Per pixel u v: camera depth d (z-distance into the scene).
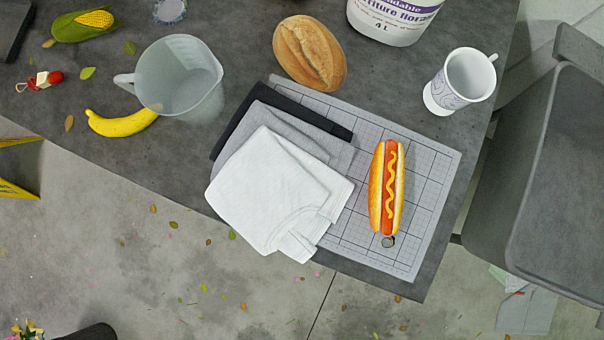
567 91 0.740
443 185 0.634
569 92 0.739
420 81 0.647
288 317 1.504
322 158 0.618
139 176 0.638
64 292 1.508
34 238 1.522
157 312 1.504
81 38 0.629
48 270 1.513
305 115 0.618
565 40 0.654
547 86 0.669
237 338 1.498
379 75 0.648
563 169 0.907
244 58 0.650
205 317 1.504
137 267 1.516
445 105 0.576
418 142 0.638
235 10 0.656
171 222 1.525
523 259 0.892
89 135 0.642
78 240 1.522
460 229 1.524
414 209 0.631
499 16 0.656
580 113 0.788
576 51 0.653
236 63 0.649
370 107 0.644
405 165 0.636
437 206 0.631
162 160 0.639
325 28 0.585
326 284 1.512
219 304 1.507
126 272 1.514
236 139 0.606
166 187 0.636
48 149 1.548
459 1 0.658
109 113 0.645
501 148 0.830
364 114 0.641
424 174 0.635
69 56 0.652
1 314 1.498
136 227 1.526
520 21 0.749
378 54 0.650
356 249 0.627
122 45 0.653
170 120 0.644
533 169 0.638
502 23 0.655
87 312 1.503
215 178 0.606
